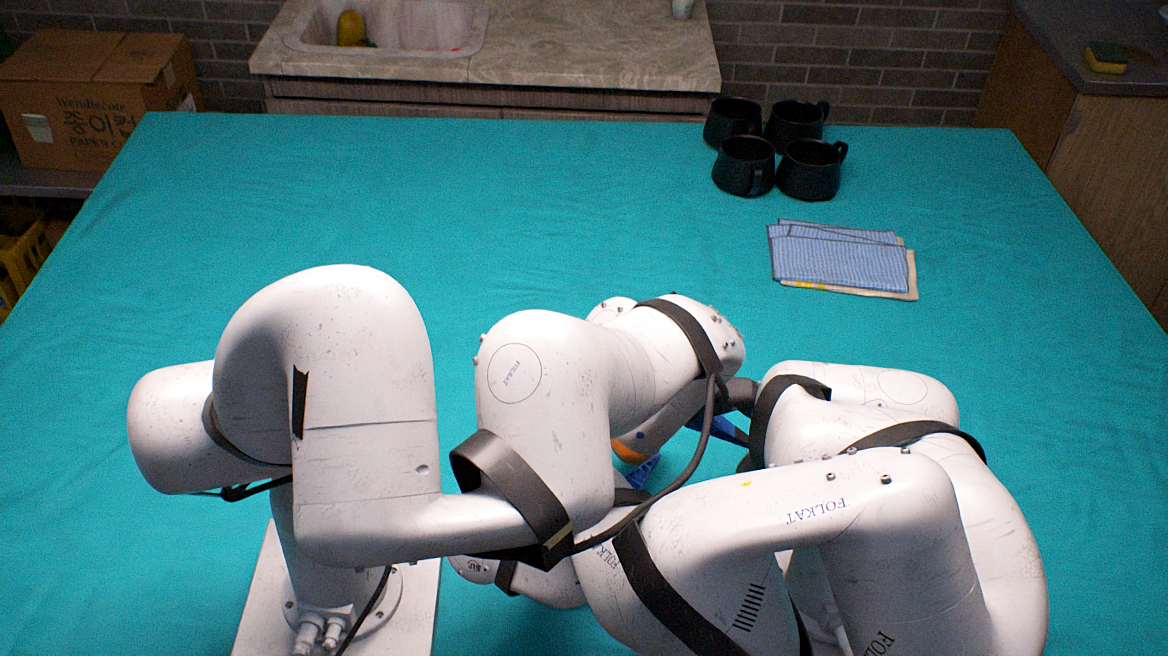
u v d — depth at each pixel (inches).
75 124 88.48
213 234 59.90
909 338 54.57
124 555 41.52
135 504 43.63
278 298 21.03
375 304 20.88
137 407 26.35
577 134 71.33
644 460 43.36
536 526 21.54
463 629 39.31
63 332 52.40
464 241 60.31
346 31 89.47
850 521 20.84
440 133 70.70
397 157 67.85
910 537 20.60
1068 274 59.86
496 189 65.10
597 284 57.40
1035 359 53.56
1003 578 23.40
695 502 23.27
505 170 67.04
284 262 57.95
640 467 41.95
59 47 90.00
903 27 97.26
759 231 62.34
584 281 57.58
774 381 31.49
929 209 65.08
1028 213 65.11
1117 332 55.64
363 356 20.52
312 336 20.65
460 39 92.34
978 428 49.26
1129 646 39.89
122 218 60.86
